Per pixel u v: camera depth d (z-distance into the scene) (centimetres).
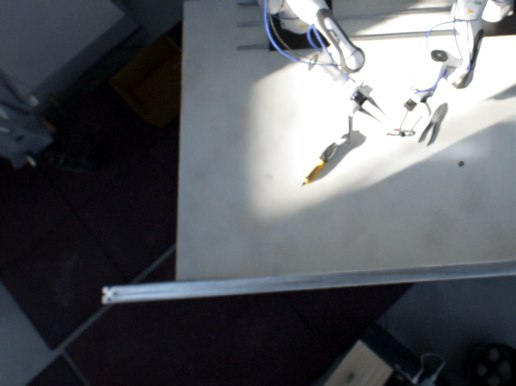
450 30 275.3
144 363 306.1
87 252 319.6
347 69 210.9
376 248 251.7
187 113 266.2
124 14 299.8
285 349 307.5
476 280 317.4
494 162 260.4
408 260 250.5
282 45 271.0
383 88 268.7
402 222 254.3
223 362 306.0
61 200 326.3
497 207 255.7
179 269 249.9
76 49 293.2
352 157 261.1
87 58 303.8
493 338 310.3
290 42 271.3
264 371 304.9
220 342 308.4
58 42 282.0
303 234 253.2
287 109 266.5
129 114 337.9
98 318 311.4
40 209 325.2
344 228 253.8
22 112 231.9
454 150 261.7
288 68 271.1
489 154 261.2
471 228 253.6
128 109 338.6
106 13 290.8
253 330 309.7
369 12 277.6
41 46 276.5
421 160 260.7
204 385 303.4
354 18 275.2
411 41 274.1
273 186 258.2
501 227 253.6
